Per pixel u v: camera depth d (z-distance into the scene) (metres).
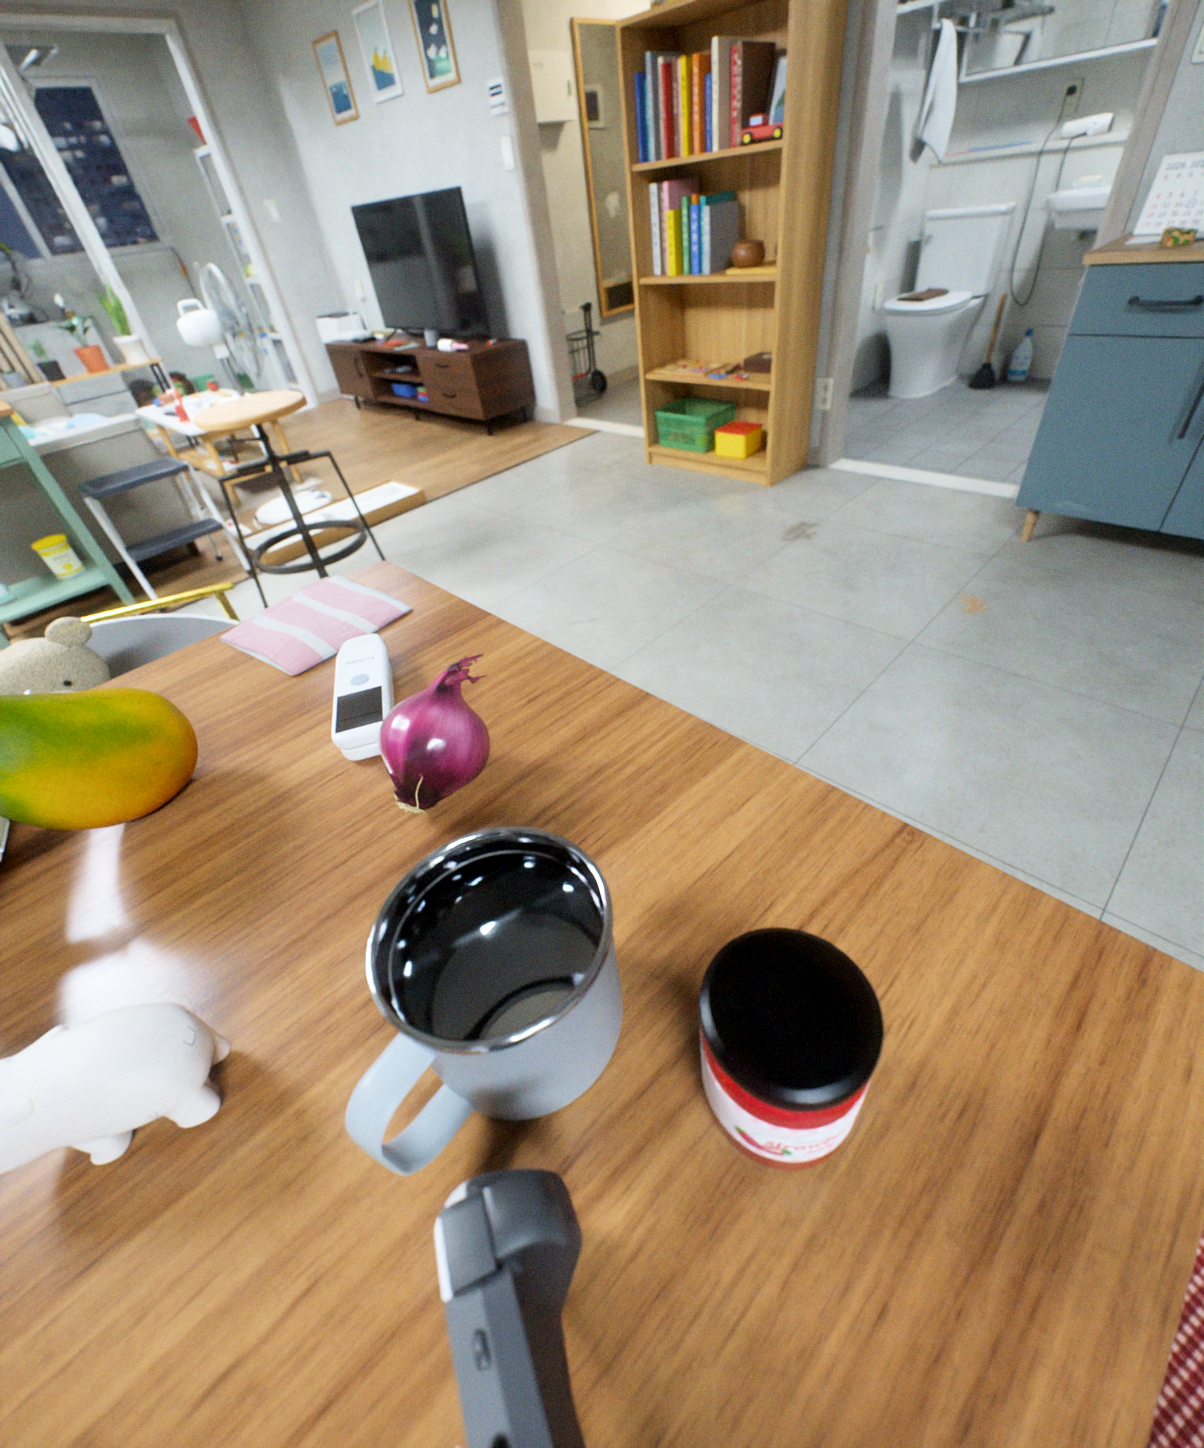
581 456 3.306
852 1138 0.266
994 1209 0.243
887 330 3.325
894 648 1.738
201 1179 0.281
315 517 2.891
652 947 0.343
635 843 0.398
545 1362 0.174
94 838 0.456
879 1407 0.208
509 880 0.323
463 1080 0.253
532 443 3.579
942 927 0.333
